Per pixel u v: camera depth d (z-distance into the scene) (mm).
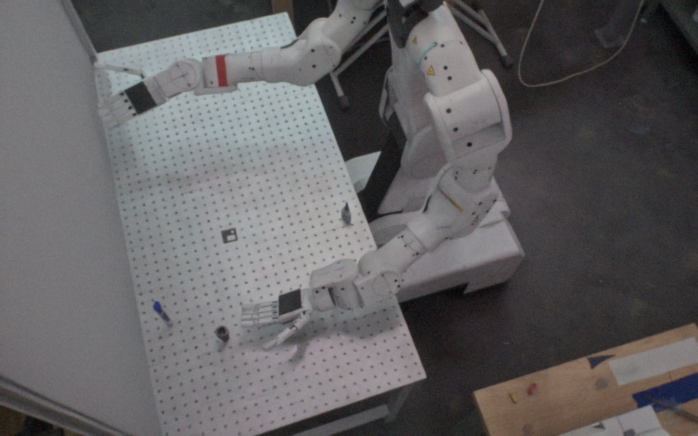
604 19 3034
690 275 2427
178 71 1562
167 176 1716
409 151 1539
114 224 1550
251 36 1956
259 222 1660
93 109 1704
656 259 2455
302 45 1582
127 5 2983
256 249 1624
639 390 1484
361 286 1403
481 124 1177
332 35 1499
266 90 1864
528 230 2496
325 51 1505
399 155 1686
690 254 2469
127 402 1202
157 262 1600
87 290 1148
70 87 1495
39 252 949
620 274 2421
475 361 2248
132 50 1916
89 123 1597
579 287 2391
